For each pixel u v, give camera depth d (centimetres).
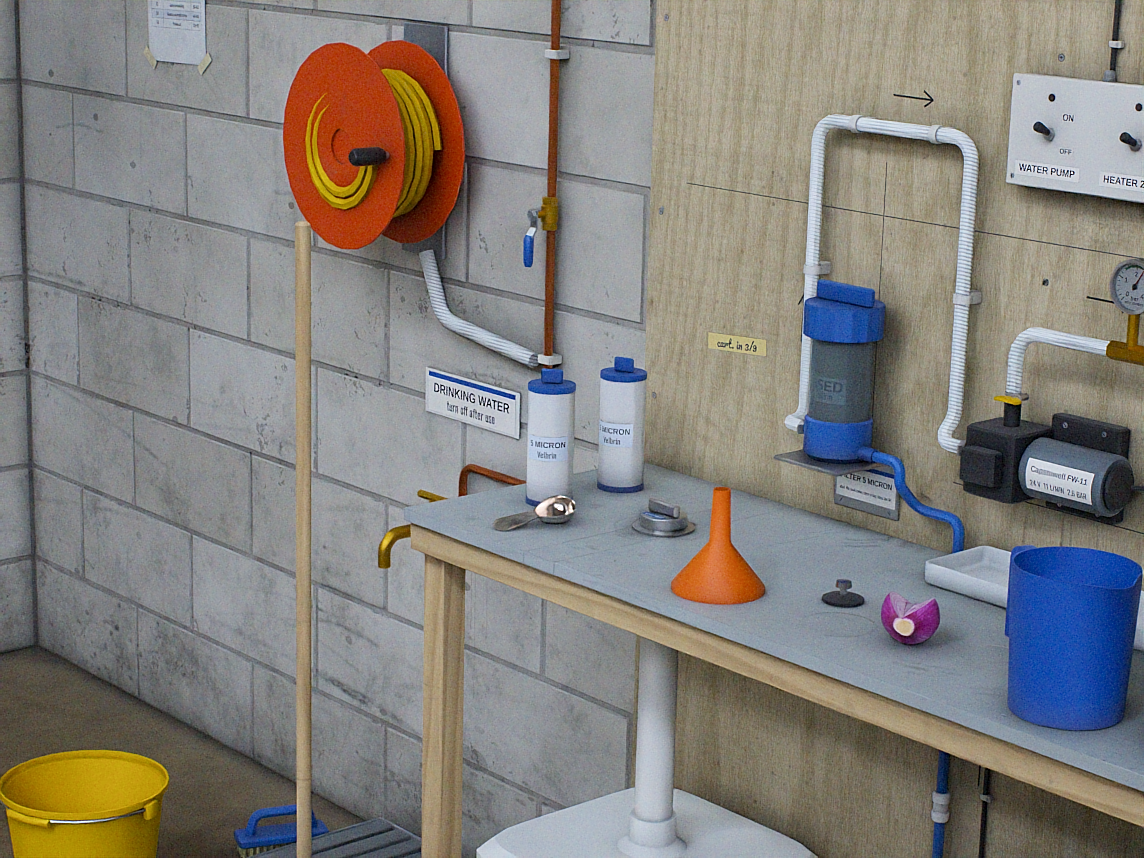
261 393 453.8
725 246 341.8
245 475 462.2
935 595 298.4
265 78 437.9
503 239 391.1
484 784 416.0
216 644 480.3
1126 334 290.3
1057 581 248.3
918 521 320.6
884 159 316.3
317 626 450.7
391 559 428.3
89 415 506.9
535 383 333.0
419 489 418.7
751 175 335.8
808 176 327.4
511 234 389.3
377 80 381.4
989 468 293.2
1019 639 253.5
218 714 482.8
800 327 332.5
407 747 432.7
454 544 326.5
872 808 334.7
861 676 268.7
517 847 334.9
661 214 351.2
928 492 318.5
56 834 387.0
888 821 332.7
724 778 357.8
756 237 336.7
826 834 342.6
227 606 474.1
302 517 334.9
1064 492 288.8
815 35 322.8
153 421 486.5
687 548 316.2
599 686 388.0
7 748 478.5
